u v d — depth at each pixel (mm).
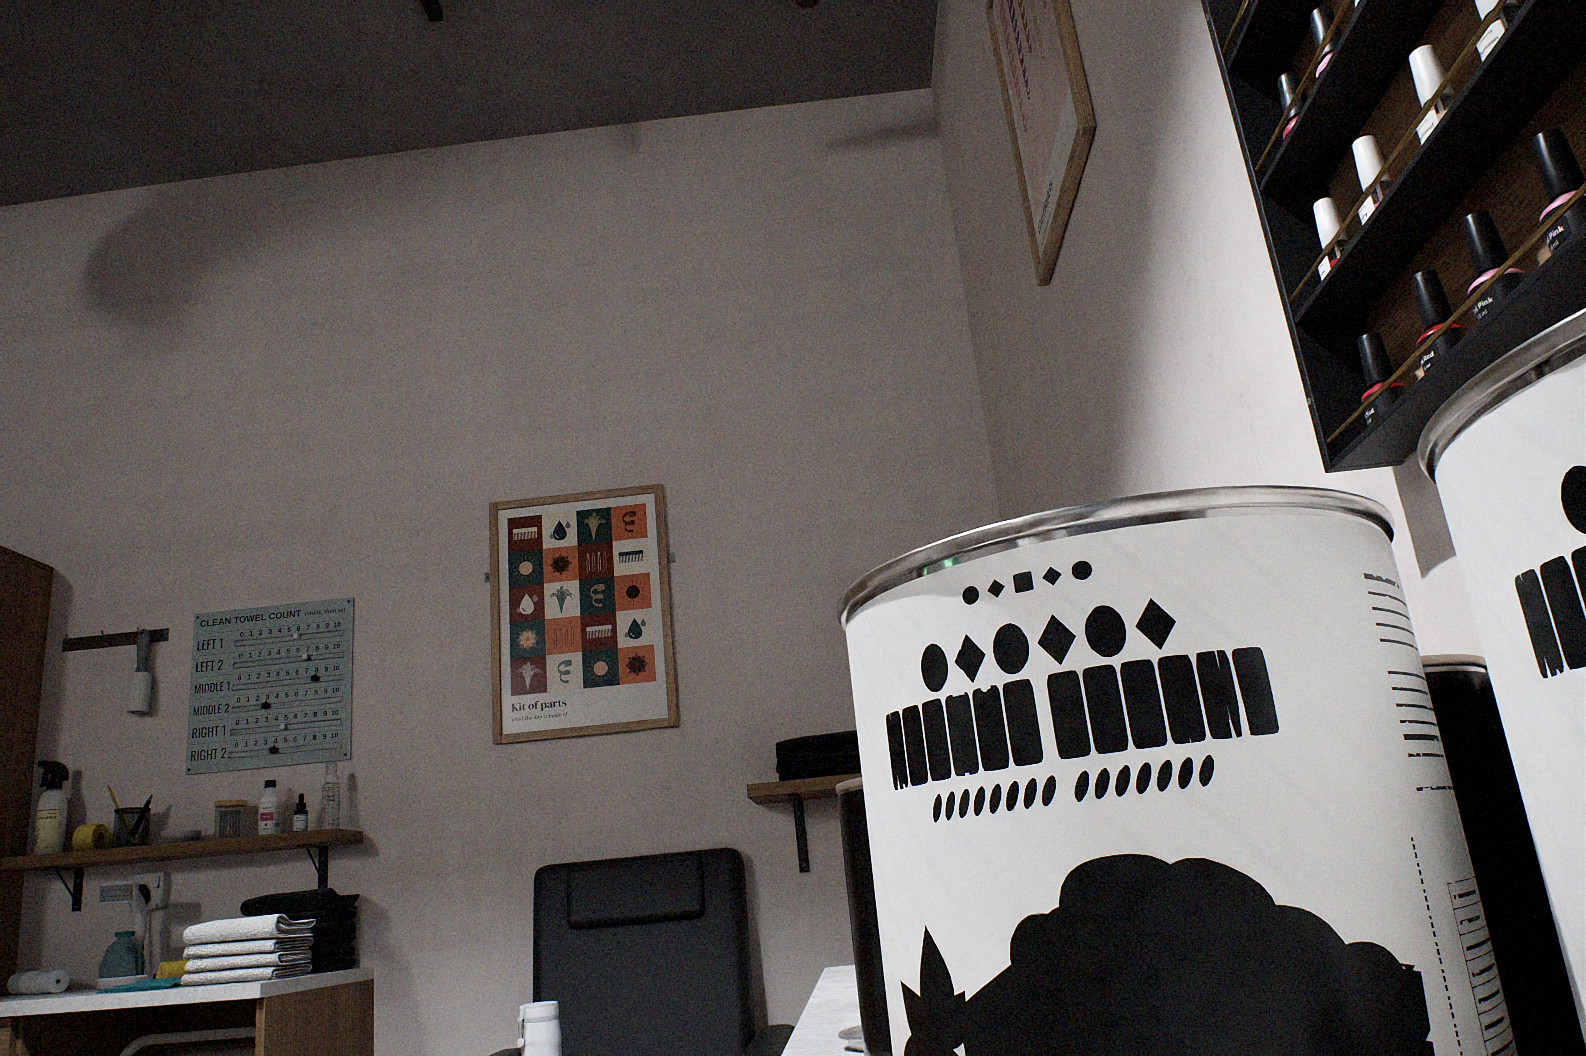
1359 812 159
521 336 3213
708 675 2890
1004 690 172
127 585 3054
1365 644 171
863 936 410
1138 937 155
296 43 2963
